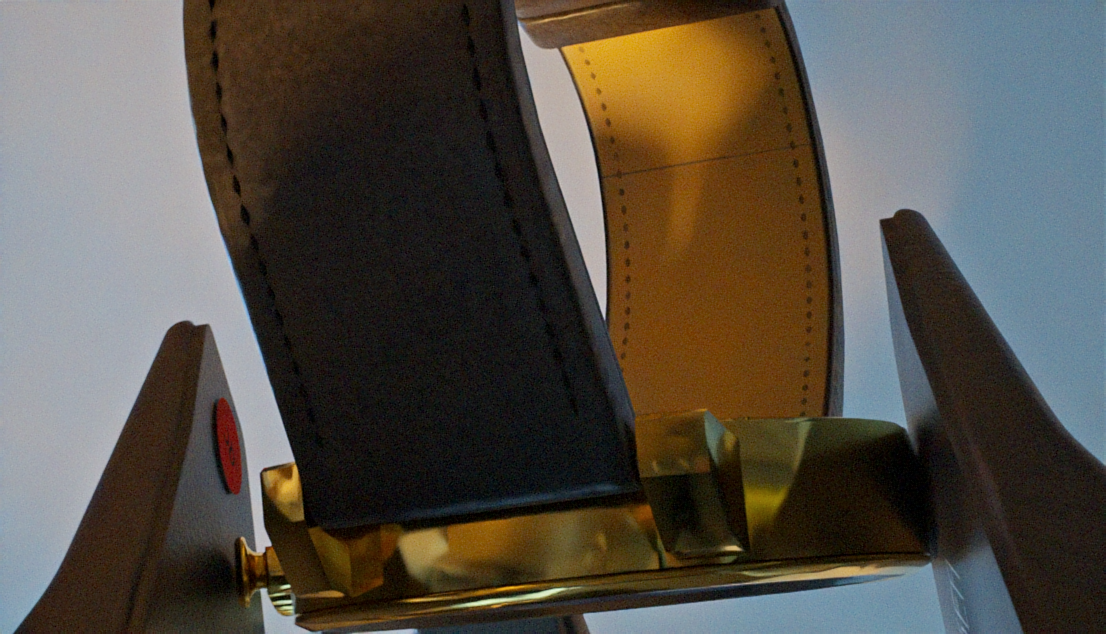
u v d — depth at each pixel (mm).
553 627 214
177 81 497
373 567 163
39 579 604
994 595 150
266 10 148
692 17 209
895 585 403
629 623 453
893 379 389
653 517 157
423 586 160
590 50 217
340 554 164
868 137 376
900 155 373
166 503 164
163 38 495
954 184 368
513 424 152
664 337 217
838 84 377
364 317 151
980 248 368
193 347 178
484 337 150
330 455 156
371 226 148
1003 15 352
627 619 453
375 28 145
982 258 369
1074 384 364
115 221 530
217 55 149
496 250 147
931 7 360
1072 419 367
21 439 588
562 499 154
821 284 214
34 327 567
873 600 408
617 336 218
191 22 150
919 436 172
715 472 154
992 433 155
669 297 219
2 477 601
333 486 157
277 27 148
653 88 218
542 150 146
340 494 157
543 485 153
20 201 554
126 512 163
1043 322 365
